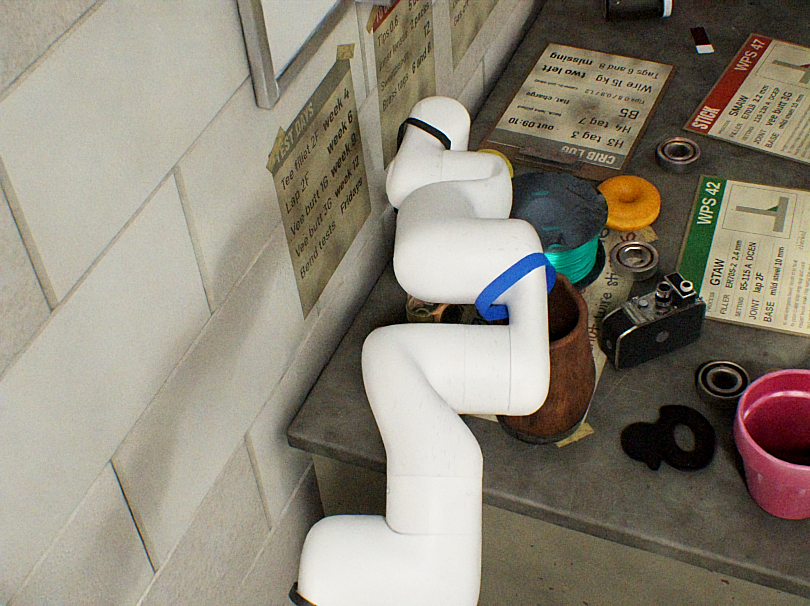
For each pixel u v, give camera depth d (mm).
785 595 1386
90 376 1123
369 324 1648
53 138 991
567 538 1478
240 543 1522
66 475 1123
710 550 1363
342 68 1472
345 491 1605
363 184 1618
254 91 1287
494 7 1969
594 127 1901
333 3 1387
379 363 1101
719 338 1582
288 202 1418
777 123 1876
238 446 1455
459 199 1274
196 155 1207
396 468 1075
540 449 1480
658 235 1726
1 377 1002
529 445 1485
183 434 1316
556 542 1494
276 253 1426
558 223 1631
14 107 939
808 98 1914
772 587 1354
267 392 1492
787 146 1836
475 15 1880
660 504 1411
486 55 1987
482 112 1958
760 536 1371
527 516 1448
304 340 1566
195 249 1256
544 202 1676
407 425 1071
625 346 1521
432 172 1413
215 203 1264
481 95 2010
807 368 1536
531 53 2062
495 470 1463
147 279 1176
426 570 1044
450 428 1069
